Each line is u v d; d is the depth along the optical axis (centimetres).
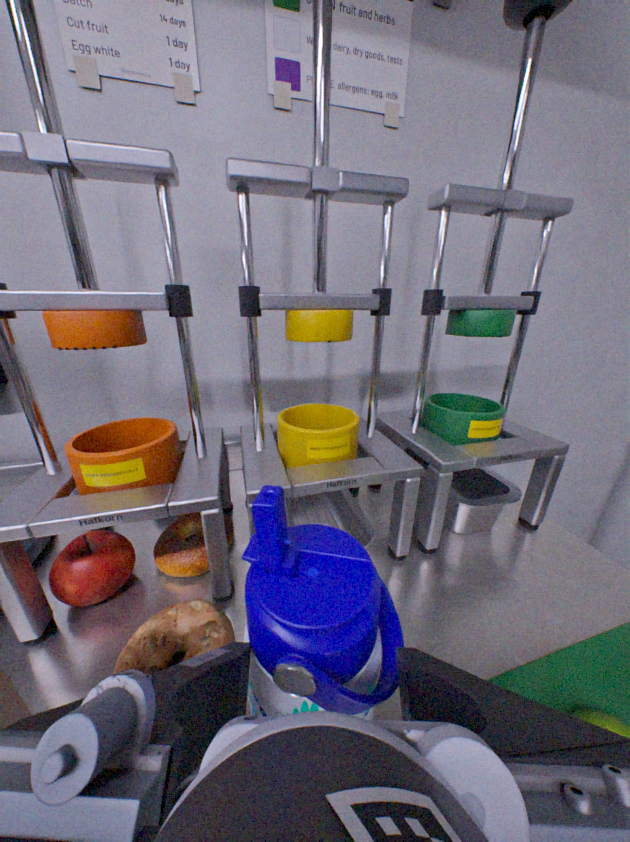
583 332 68.2
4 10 31.4
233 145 40.3
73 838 5.0
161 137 38.2
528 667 23.4
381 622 15.8
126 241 40.9
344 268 49.6
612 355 73.2
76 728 5.3
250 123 40.0
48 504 24.4
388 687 12.0
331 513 42.6
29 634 25.3
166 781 6.2
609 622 27.9
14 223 37.4
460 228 52.4
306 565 14.3
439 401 43.8
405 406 62.5
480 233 53.6
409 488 30.9
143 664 22.5
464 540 37.9
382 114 43.5
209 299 46.1
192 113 38.1
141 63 35.3
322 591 12.4
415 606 29.5
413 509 32.1
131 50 34.7
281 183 24.6
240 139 40.3
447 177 48.8
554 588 31.3
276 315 49.5
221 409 52.6
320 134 24.7
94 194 38.4
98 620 28.2
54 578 27.3
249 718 5.2
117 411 48.2
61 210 22.2
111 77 35.2
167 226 24.3
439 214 30.2
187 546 33.2
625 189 58.1
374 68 41.2
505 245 55.7
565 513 92.0
